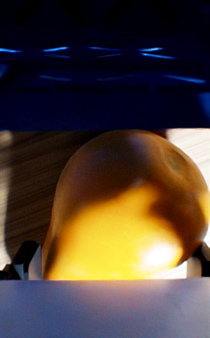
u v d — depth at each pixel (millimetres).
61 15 208
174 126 106
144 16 212
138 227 185
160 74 142
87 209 188
